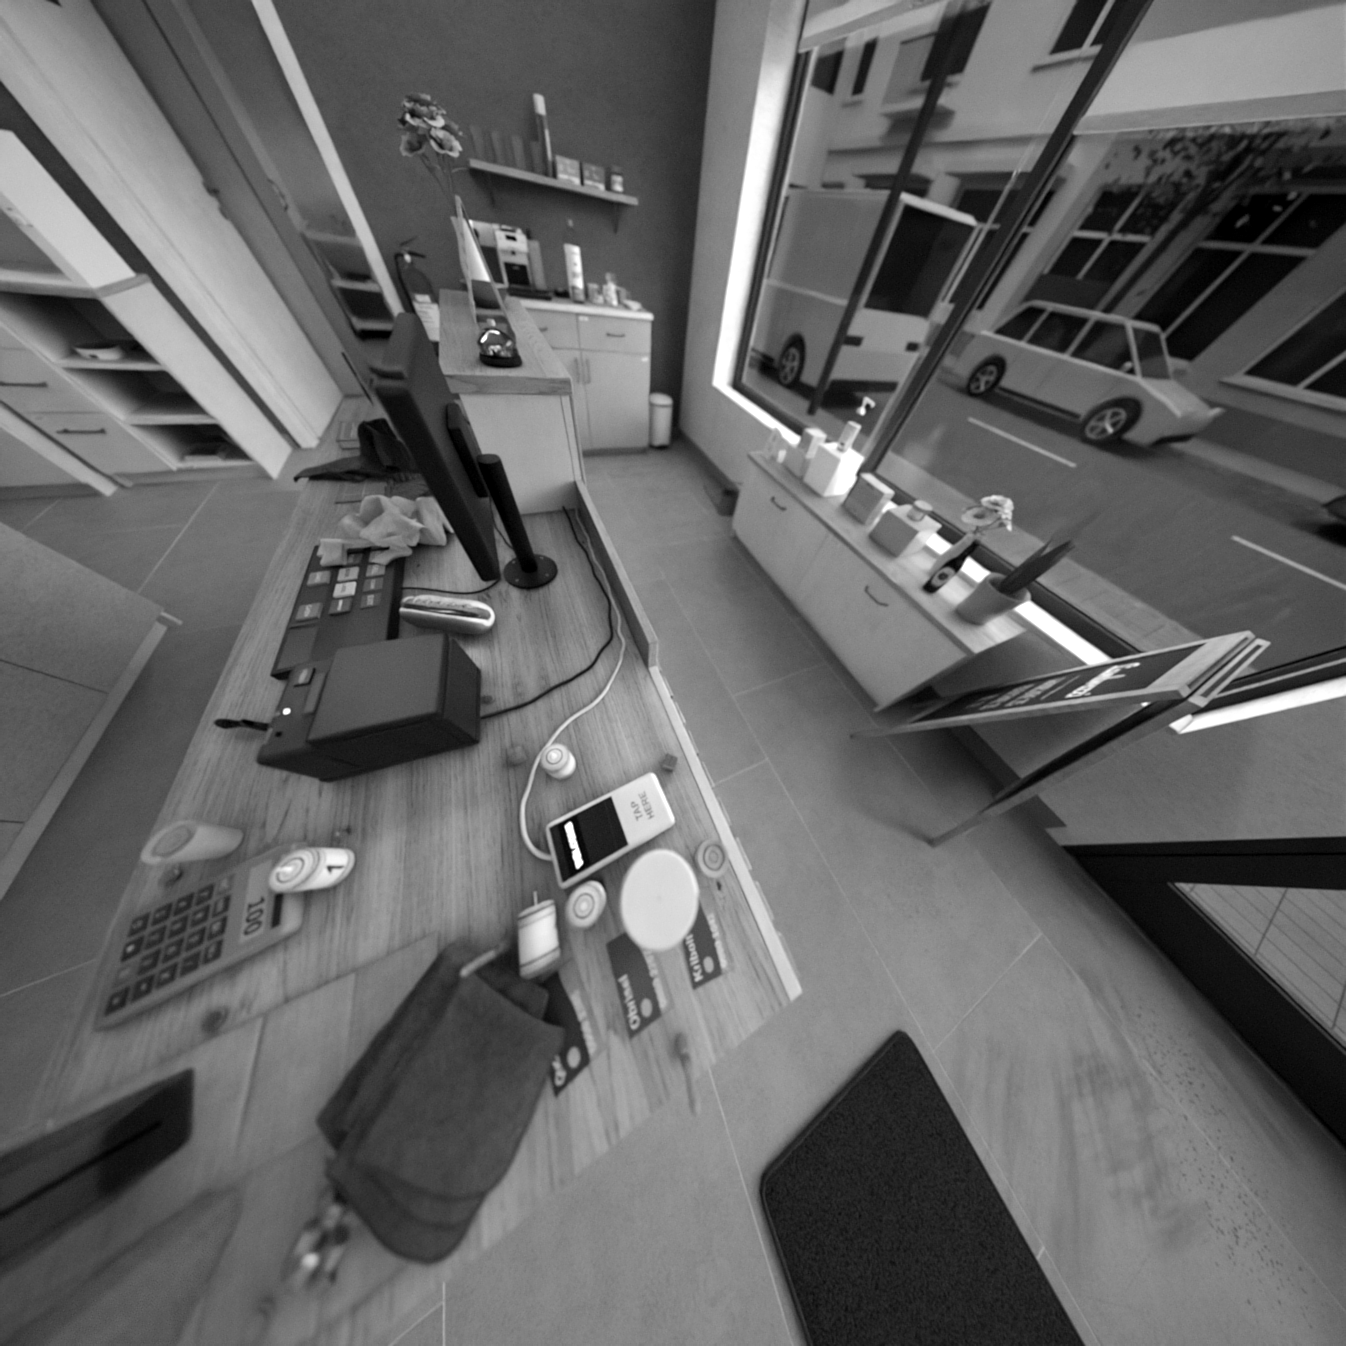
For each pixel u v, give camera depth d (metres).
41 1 1.293
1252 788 0.823
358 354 2.812
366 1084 0.262
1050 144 0.935
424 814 0.406
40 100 1.214
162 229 1.552
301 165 3.085
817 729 1.399
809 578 1.627
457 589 0.639
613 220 1.985
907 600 1.183
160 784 0.990
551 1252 0.626
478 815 0.413
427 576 0.649
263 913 0.323
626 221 2.009
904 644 1.252
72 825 0.908
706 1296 0.619
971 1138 0.776
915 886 1.084
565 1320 0.589
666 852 0.287
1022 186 1.000
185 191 1.728
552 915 0.344
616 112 1.706
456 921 0.351
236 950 0.307
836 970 0.929
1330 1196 0.792
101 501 1.673
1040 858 1.191
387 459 0.790
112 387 1.589
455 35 1.410
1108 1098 0.845
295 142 2.995
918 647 1.204
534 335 0.796
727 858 0.374
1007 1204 0.726
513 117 1.606
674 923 0.258
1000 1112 0.806
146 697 1.134
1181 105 0.753
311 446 2.223
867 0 1.196
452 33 1.405
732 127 1.690
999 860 1.168
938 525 1.256
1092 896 1.135
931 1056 0.850
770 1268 0.645
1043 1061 0.871
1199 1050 0.925
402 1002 0.300
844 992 0.903
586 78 1.602
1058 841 1.230
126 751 1.030
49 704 0.930
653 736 0.507
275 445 2.052
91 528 1.558
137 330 1.436
